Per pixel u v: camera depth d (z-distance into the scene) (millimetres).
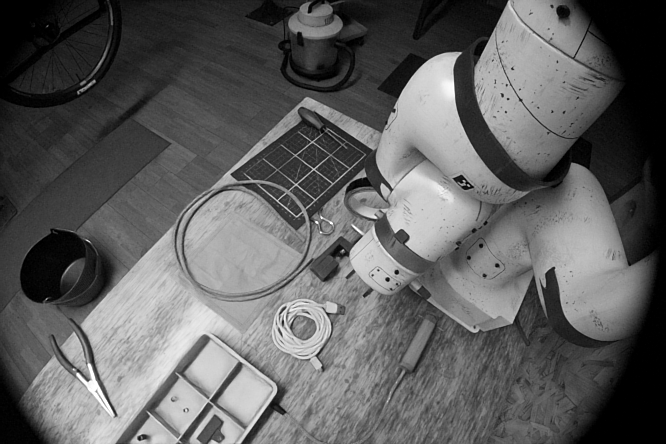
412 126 224
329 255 482
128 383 405
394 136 250
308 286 480
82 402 387
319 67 1937
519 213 289
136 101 1933
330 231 521
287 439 382
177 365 398
